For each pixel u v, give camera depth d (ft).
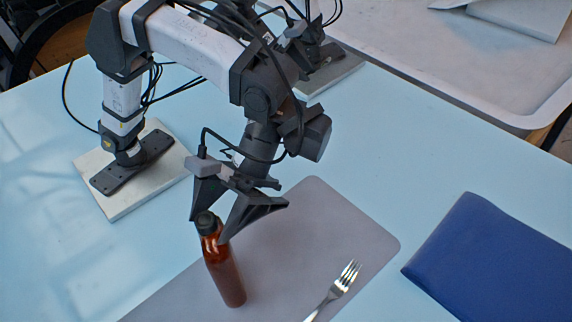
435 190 2.650
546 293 2.123
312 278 2.297
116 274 2.420
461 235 2.328
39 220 2.745
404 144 2.952
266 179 1.925
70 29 7.495
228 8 1.537
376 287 2.236
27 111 3.587
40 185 2.965
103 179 2.837
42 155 3.182
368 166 2.836
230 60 1.639
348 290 2.232
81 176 2.922
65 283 2.407
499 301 2.110
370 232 2.469
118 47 1.800
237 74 1.609
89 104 3.585
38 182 2.987
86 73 3.927
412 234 2.443
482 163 2.773
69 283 2.404
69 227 2.684
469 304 2.108
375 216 2.551
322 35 3.363
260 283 2.301
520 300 2.109
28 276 2.459
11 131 3.415
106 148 2.692
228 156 2.039
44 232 2.673
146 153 2.941
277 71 1.660
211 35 1.701
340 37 4.003
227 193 2.773
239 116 3.312
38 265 2.506
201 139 1.673
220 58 1.644
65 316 2.267
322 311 2.165
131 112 2.397
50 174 3.033
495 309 2.082
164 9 1.733
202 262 2.422
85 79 3.858
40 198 2.879
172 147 3.048
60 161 3.120
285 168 2.886
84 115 3.484
